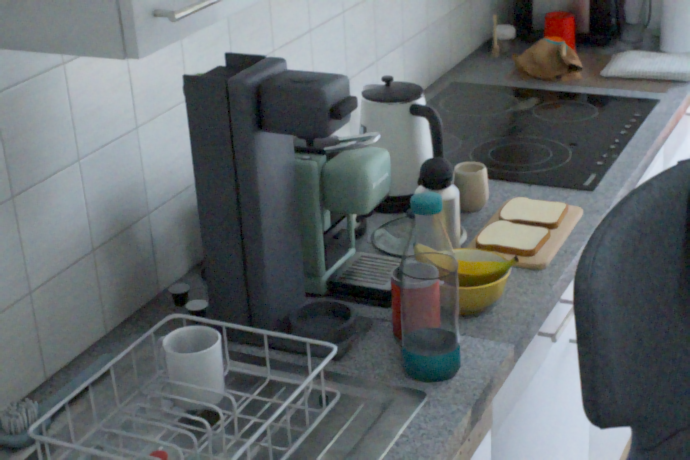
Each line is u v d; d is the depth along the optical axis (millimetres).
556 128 2652
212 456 1583
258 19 2211
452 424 1630
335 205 1912
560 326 2073
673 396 1966
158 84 1954
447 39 3069
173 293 1978
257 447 1604
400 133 2248
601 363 1729
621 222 1809
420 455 1569
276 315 1846
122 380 1806
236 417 1603
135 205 1942
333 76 1698
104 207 1869
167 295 2037
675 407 1972
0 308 1685
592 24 3209
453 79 3040
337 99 1681
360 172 1872
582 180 2372
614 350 1765
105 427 1691
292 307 1891
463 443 1766
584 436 2497
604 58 3120
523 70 2994
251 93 1688
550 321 2129
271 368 1792
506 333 1847
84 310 1859
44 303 1770
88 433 1650
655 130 2615
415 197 1653
